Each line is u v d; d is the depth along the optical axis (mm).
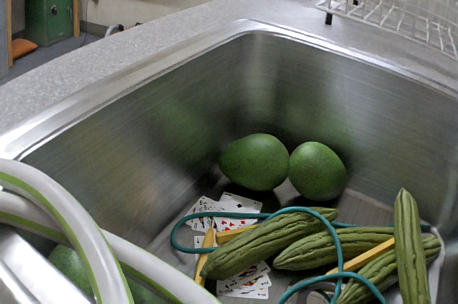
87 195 328
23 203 196
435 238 445
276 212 463
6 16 2556
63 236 202
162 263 199
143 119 377
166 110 409
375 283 385
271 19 608
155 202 431
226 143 562
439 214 492
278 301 389
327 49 513
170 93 408
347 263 423
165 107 406
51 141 277
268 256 433
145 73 379
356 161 543
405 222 399
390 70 479
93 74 374
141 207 409
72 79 362
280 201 531
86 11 3199
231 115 555
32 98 324
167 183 445
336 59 511
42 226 198
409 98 475
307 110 556
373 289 375
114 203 366
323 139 558
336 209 527
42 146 270
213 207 506
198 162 500
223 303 388
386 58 525
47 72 373
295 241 446
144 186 405
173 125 428
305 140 573
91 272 160
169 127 422
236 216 492
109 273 158
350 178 555
